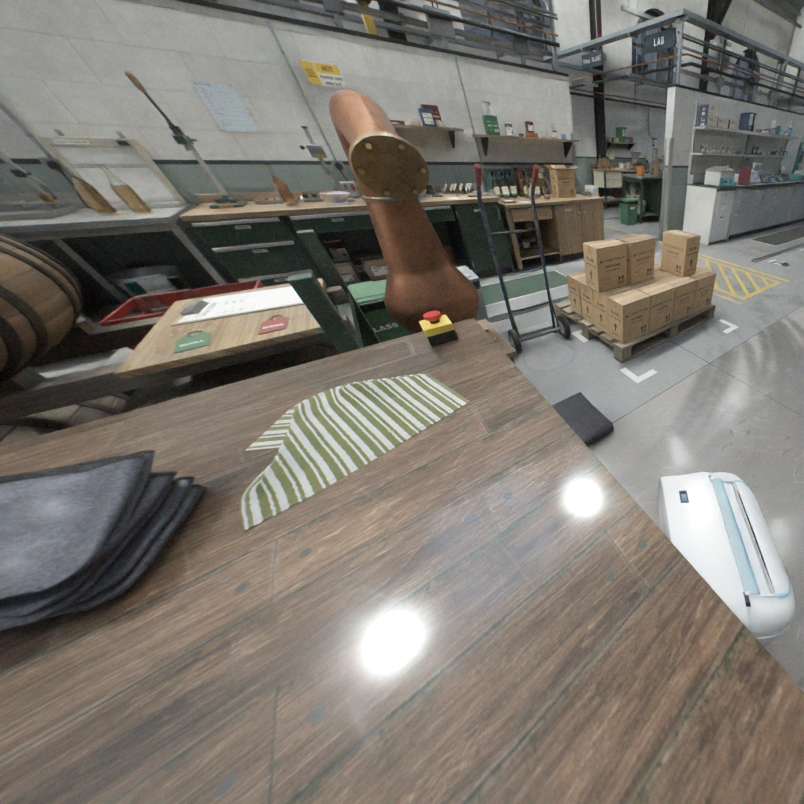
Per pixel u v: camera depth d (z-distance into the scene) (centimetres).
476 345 82.0
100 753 26.5
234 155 243.2
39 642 32.0
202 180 238.7
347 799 25.0
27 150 192.6
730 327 275.7
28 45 180.0
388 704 29.3
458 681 30.7
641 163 813.2
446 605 35.7
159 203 219.0
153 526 38.6
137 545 37.0
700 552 67.9
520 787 25.8
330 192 256.8
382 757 26.8
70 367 199.1
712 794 25.8
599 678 31.2
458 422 59.2
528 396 66.0
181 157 228.4
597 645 33.3
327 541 41.0
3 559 31.3
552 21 343.5
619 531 43.3
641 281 238.3
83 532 33.7
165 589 36.1
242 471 49.1
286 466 49.0
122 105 205.7
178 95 217.0
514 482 49.1
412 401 63.4
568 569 39.2
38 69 184.5
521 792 25.6
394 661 31.7
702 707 29.8
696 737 28.3
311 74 249.8
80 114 198.2
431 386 67.5
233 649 32.1
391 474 49.5
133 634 32.8
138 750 26.7
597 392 196.1
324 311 84.9
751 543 71.1
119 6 191.5
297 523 42.7
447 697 29.8
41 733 27.2
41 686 29.5
